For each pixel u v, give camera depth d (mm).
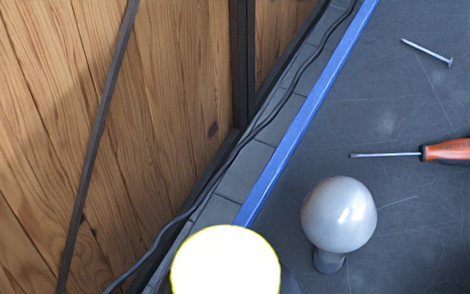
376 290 524
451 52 693
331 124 629
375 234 557
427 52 686
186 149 1429
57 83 859
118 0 924
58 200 979
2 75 735
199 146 1500
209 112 1476
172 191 1446
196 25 1222
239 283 268
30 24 749
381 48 693
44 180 918
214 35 1325
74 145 967
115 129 1077
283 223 562
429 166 601
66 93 891
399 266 538
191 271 271
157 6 1046
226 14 1341
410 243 551
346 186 450
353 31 690
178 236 1545
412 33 708
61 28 817
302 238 554
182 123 1349
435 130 627
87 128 986
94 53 921
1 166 800
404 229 560
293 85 746
